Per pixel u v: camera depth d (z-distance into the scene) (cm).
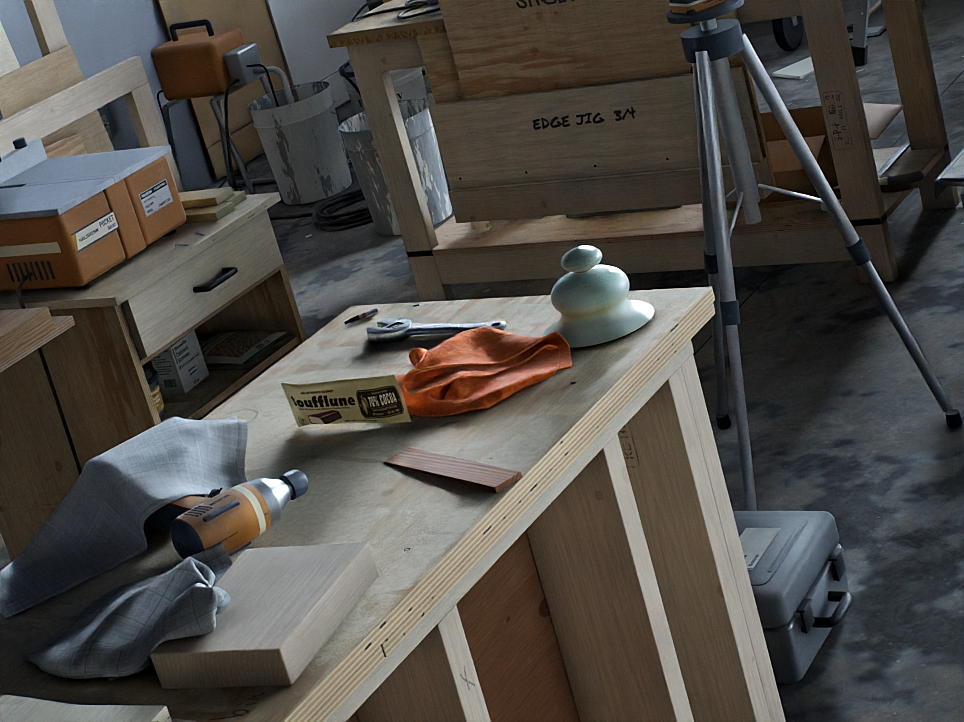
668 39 494.5
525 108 521.0
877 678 332.9
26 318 362.1
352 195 697.7
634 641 238.8
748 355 475.6
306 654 182.6
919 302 478.8
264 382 257.4
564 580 240.4
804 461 414.9
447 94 536.2
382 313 270.9
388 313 270.2
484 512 203.2
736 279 526.0
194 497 214.2
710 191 385.4
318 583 189.1
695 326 243.9
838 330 475.6
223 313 451.7
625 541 233.3
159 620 187.9
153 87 752.6
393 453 223.9
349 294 601.2
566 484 221.7
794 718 328.2
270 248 432.7
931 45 690.7
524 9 511.4
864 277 499.0
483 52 522.8
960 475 391.7
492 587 233.7
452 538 199.4
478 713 205.0
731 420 443.4
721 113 390.3
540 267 546.7
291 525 212.8
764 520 357.1
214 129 779.3
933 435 410.8
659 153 506.6
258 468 230.3
